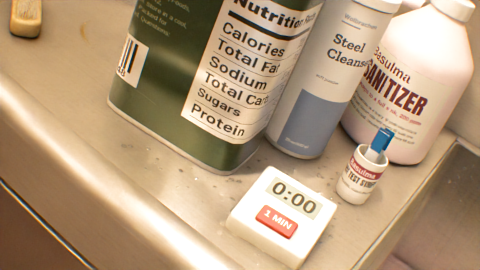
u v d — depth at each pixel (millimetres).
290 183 550
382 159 614
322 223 527
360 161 595
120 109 594
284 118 635
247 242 513
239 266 437
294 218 523
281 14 490
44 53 641
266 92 535
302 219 525
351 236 571
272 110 590
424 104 667
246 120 545
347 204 613
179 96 557
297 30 509
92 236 478
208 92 542
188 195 537
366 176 597
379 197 645
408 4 691
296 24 500
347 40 576
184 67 544
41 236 543
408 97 666
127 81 579
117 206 455
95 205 464
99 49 690
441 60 644
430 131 694
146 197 461
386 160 605
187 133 568
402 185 683
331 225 574
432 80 650
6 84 511
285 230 507
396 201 650
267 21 495
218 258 435
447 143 822
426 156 765
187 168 568
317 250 537
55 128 488
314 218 528
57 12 729
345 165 674
